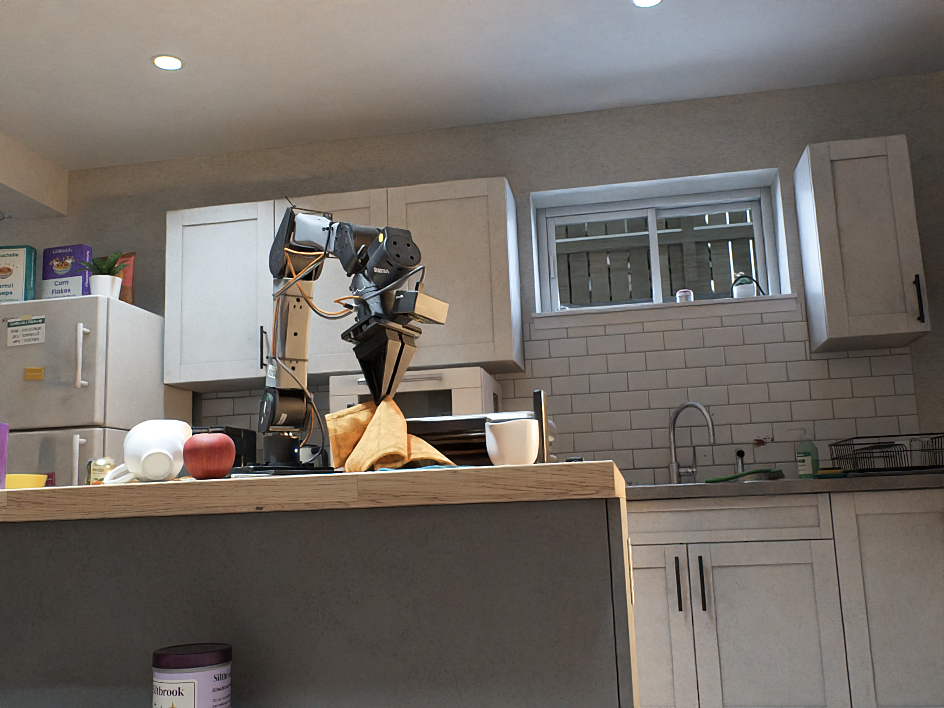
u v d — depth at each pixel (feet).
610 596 4.056
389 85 11.434
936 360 11.104
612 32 10.362
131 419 11.064
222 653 3.941
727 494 9.357
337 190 12.917
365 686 4.190
